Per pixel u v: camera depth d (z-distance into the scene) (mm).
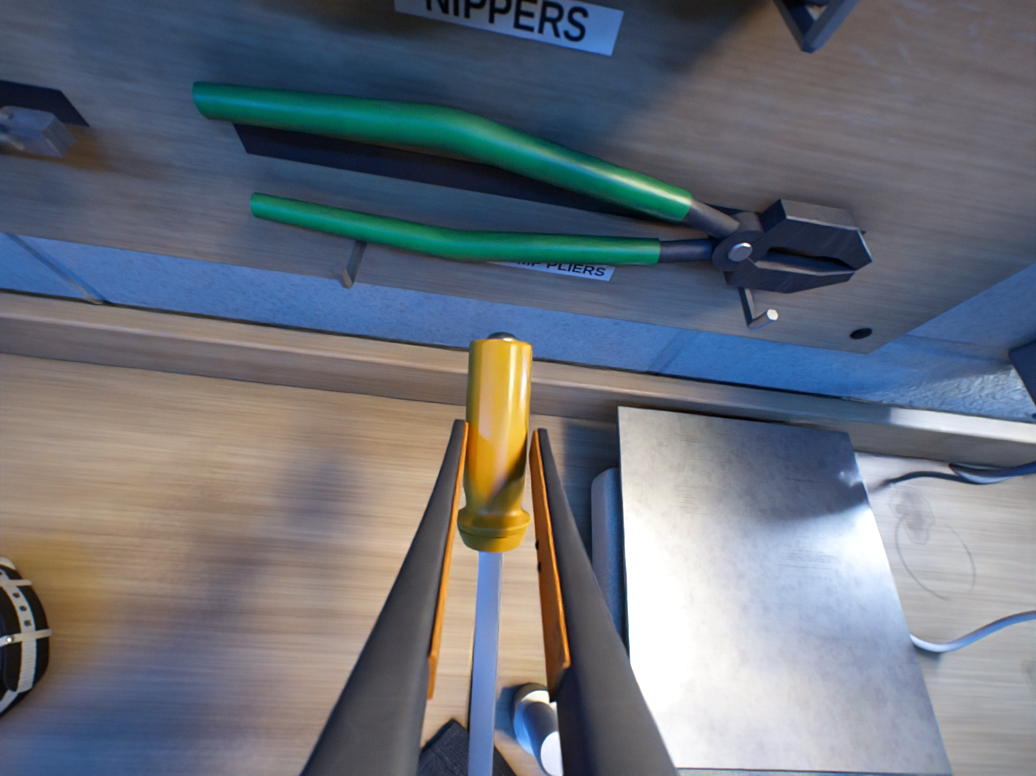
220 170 158
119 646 231
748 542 248
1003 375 286
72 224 189
